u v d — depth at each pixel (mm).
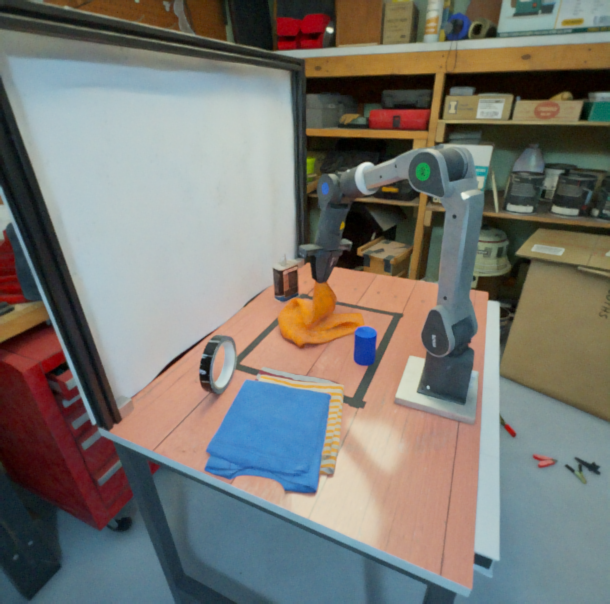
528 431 1625
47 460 1053
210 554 1187
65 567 1156
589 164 2181
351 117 2096
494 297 2405
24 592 1056
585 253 1598
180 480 1420
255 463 586
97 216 595
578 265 1494
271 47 2417
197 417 681
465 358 666
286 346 878
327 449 591
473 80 2189
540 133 2208
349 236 2703
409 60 1791
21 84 471
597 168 2174
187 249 805
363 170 700
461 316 649
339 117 2164
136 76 612
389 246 2341
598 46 1511
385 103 1980
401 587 1105
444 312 627
